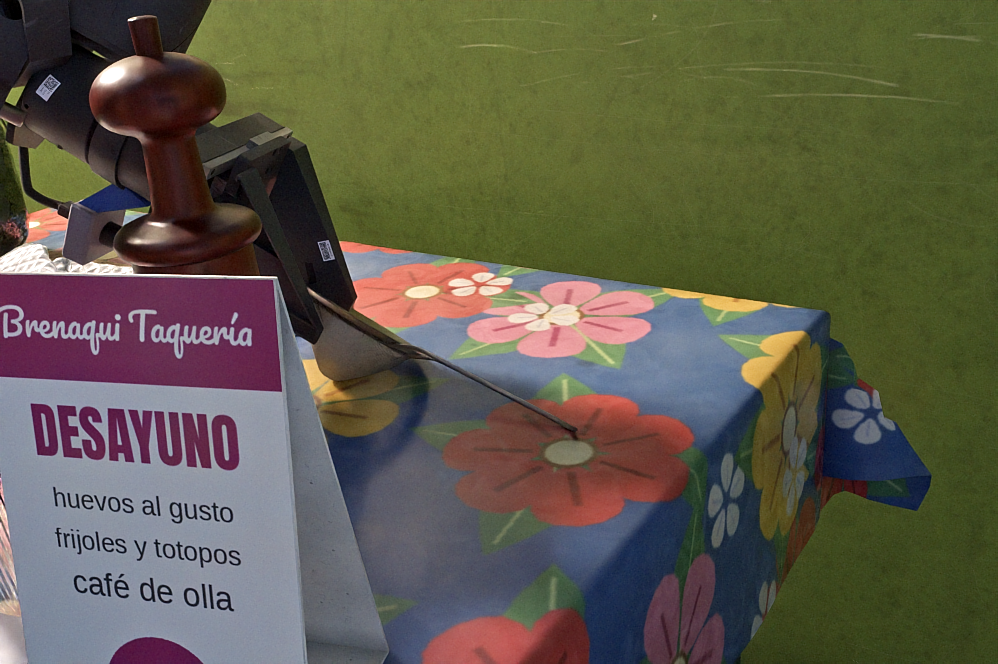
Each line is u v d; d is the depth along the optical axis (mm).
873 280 708
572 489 470
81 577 328
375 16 861
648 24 728
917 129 654
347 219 972
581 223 825
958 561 753
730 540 530
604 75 763
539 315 667
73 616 332
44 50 522
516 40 794
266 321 288
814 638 853
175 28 555
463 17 813
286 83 948
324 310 565
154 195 450
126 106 416
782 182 718
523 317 666
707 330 623
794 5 667
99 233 597
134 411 307
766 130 710
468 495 473
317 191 597
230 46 970
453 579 415
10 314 312
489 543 436
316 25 901
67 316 307
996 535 729
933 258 679
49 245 912
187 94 422
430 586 412
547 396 559
